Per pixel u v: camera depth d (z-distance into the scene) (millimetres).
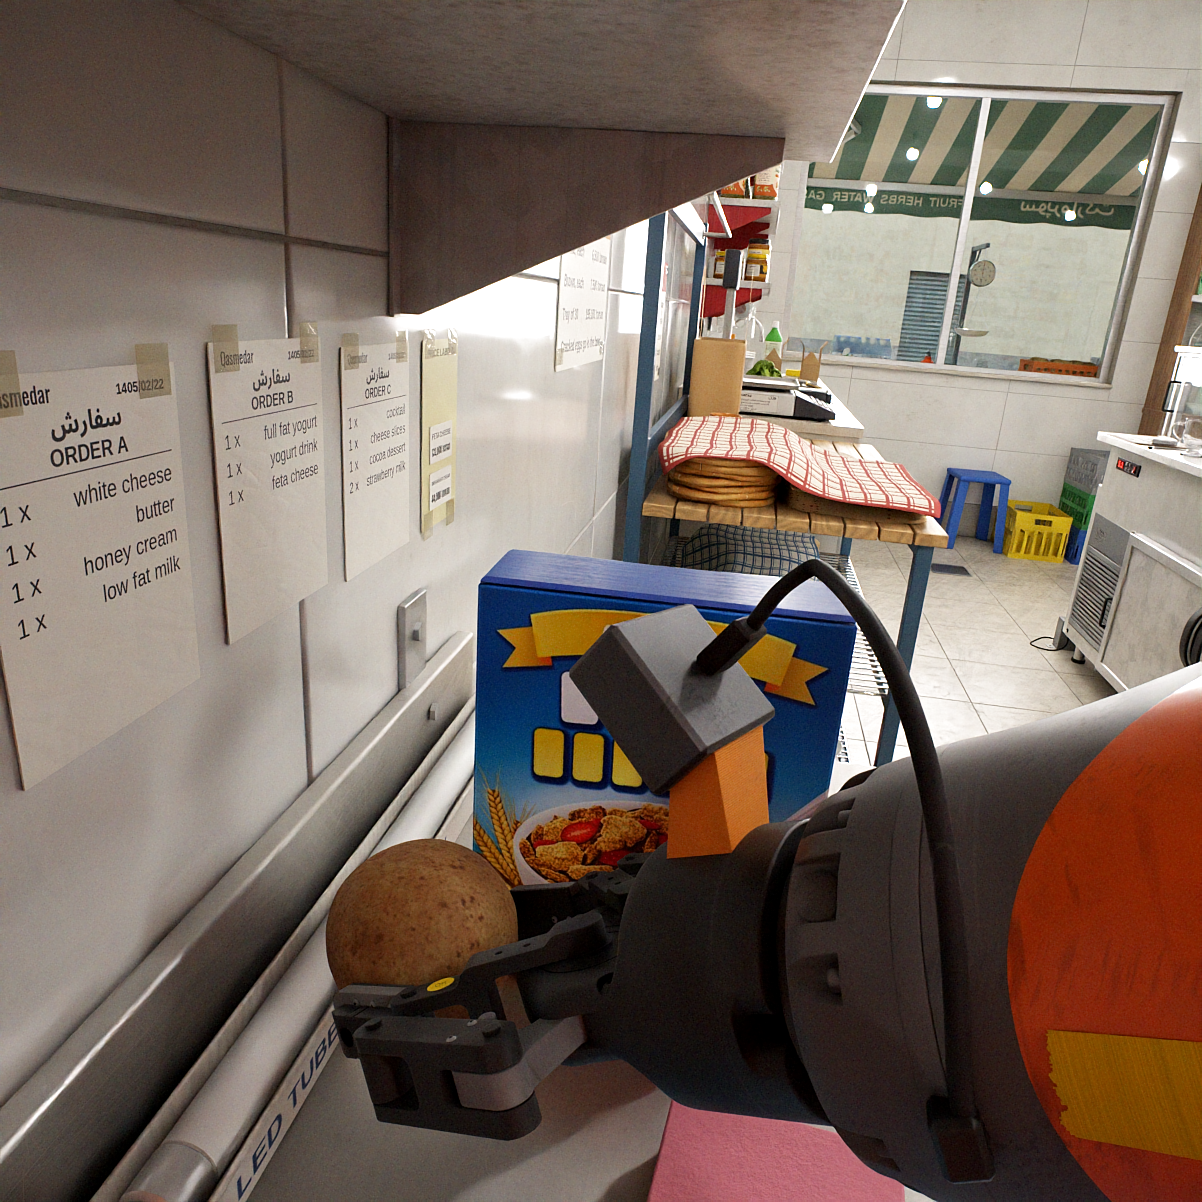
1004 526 4927
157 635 337
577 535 1233
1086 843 150
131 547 316
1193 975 131
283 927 437
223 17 318
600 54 331
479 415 717
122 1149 326
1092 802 154
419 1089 227
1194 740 148
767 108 397
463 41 326
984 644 3505
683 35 300
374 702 566
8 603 264
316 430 444
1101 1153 141
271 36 338
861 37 288
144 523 322
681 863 235
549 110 436
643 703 226
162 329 322
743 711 239
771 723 384
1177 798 142
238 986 399
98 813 318
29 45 250
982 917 159
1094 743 165
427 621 650
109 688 313
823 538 2671
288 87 382
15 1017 289
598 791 407
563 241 495
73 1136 298
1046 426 5045
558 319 949
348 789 498
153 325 317
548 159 483
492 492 782
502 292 739
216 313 353
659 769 226
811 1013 181
